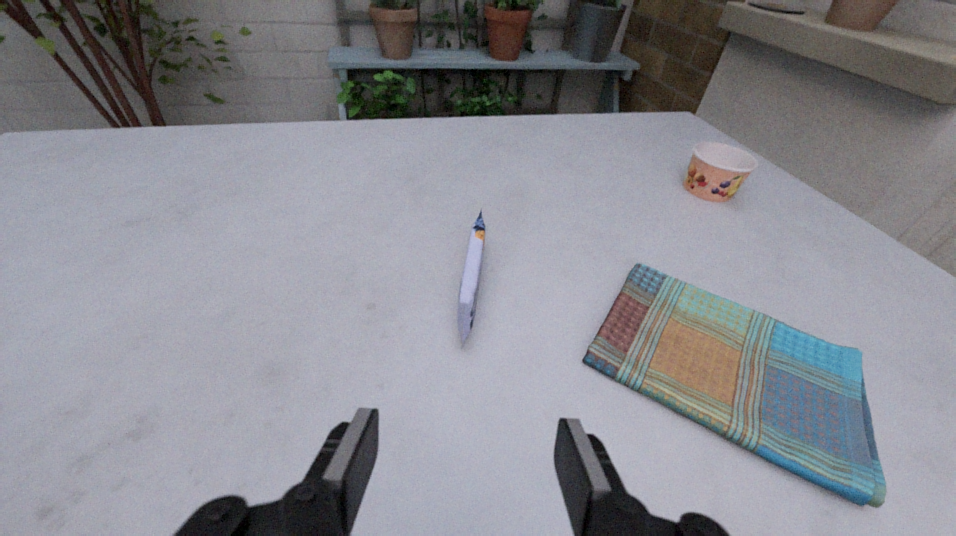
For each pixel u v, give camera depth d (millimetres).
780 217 578
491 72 1320
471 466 284
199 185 523
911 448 319
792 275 477
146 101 1000
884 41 672
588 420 317
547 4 1243
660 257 484
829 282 473
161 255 420
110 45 1034
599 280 443
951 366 388
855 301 451
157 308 367
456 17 1180
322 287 403
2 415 283
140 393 304
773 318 400
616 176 632
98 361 322
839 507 281
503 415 315
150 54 1003
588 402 329
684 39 1118
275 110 1252
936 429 334
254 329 358
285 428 294
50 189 492
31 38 983
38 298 364
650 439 309
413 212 514
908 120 678
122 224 452
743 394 331
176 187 516
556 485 279
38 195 481
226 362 331
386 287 410
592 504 108
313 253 440
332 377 328
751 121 966
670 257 485
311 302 387
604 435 309
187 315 364
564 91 1462
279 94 1223
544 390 334
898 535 270
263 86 1196
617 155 691
